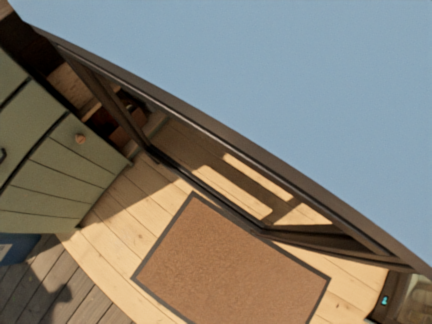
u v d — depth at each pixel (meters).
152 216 0.890
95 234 0.848
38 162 0.450
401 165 0.050
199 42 0.068
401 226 0.073
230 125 0.110
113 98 0.472
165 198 0.926
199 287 0.761
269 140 0.097
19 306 0.660
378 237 0.108
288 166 0.117
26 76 0.306
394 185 0.059
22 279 0.724
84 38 0.130
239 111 0.092
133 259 0.809
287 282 0.763
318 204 0.156
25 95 0.327
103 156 0.708
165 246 0.831
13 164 0.376
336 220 0.154
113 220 0.879
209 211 0.897
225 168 0.988
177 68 0.093
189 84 0.100
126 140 0.902
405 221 0.068
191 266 0.798
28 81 0.324
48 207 0.565
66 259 0.791
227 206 0.693
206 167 0.991
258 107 0.080
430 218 0.054
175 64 0.091
